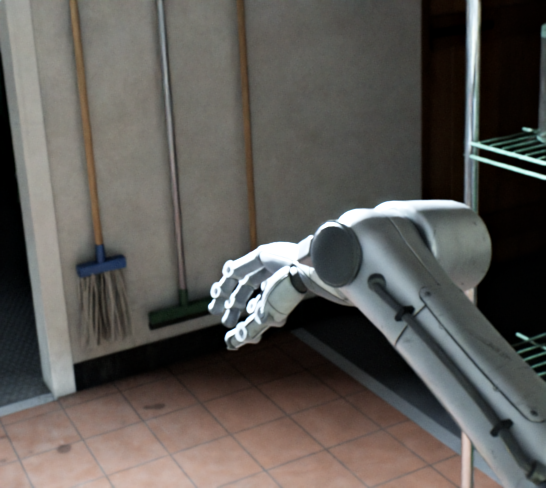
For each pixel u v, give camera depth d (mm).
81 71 2593
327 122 3059
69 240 2768
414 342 583
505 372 545
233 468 2416
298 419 2619
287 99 2974
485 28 3250
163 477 2405
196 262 2970
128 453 2527
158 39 2741
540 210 3568
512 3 3294
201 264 2979
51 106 2650
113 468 2464
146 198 2843
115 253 2842
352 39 3026
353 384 2781
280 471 2385
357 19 3017
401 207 668
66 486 2404
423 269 611
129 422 2683
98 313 2780
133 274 2884
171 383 2886
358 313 3255
